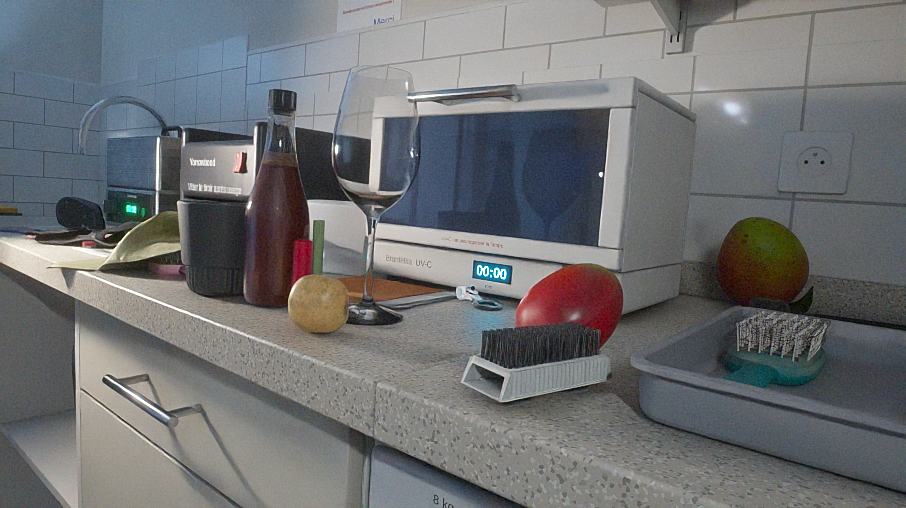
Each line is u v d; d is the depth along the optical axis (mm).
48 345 1246
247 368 446
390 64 1224
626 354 463
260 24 1533
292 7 1441
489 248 650
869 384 406
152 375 660
